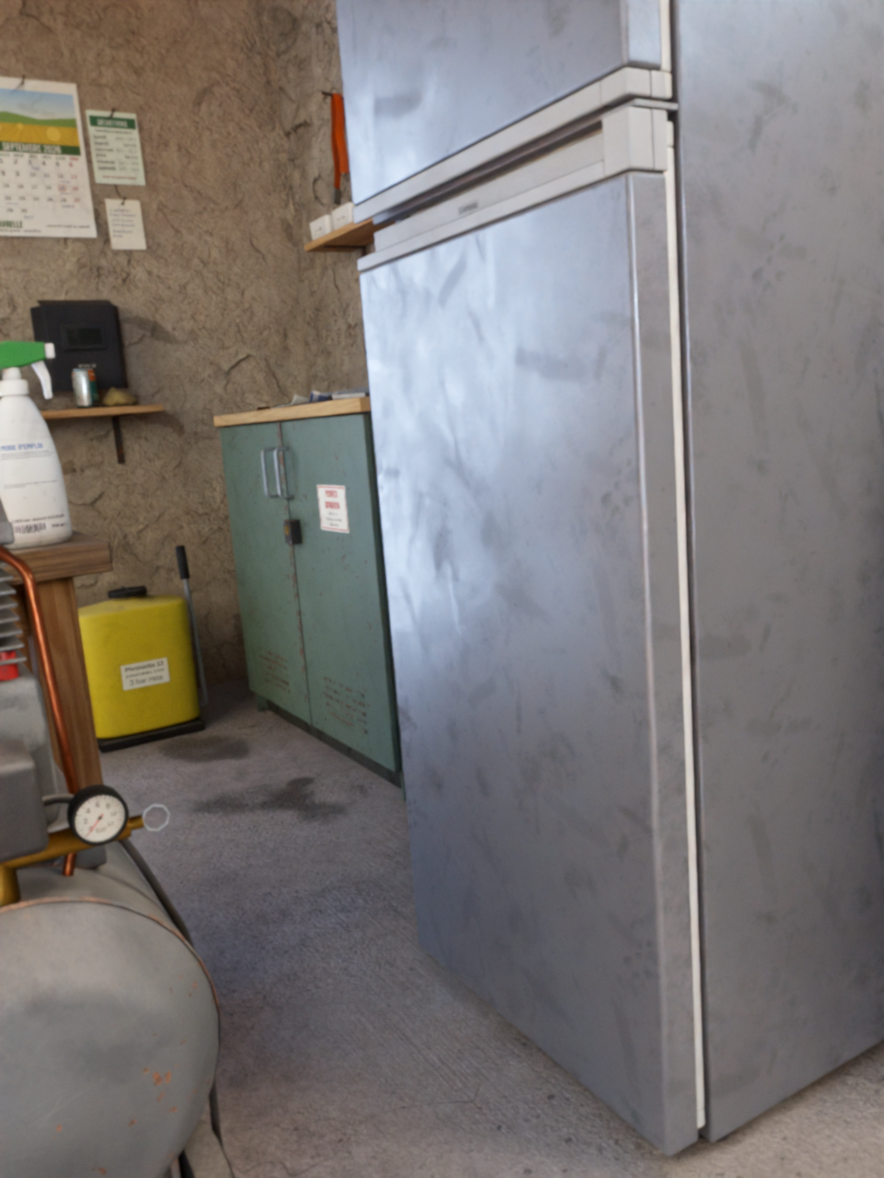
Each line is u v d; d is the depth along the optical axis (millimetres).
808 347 1009
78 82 2920
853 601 1094
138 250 3067
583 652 1032
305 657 2531
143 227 3066
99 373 2944
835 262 1015
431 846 1416
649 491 920
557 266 969
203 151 3133
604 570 981
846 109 997
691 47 884
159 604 2746
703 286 925
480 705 1233
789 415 1006
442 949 1439
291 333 3354
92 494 3074
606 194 894
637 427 908
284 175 3275
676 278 917
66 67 2900
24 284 2915
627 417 917
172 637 2775
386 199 1235
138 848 2058
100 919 769
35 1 2836
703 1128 1086
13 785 711
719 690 1000
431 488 1253
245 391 3297
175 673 2791
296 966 1559
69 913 760
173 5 3032
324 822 2117
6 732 841
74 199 2941
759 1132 1132
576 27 893
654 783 970
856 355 1049
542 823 1153
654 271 892
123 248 3027
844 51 985
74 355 2902
